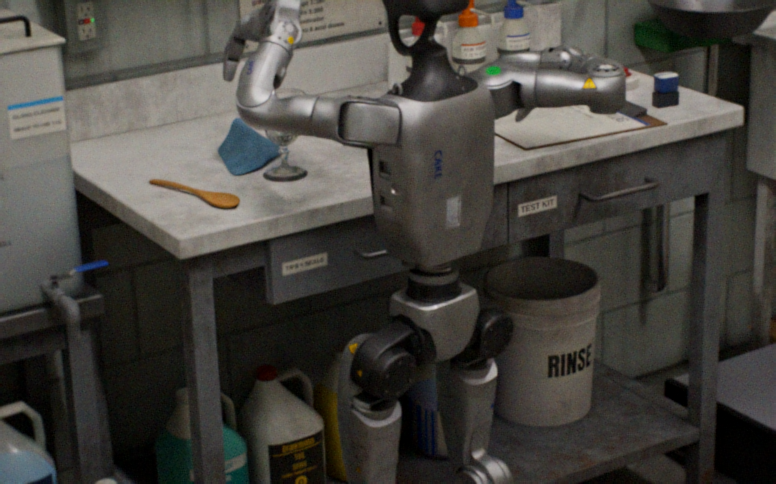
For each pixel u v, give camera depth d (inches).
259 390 136.88
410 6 110.87
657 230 169.49
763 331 174.23
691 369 147.70
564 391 148.61
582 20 159.84
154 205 121.60
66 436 143.71
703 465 149.85
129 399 145.88
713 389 147.85
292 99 112.58
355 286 154.82
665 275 170.85
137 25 136.73
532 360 147.28
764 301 173.09
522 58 123.86
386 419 119.74
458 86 113.50
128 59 137.15
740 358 164.33
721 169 141.10
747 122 174.48
